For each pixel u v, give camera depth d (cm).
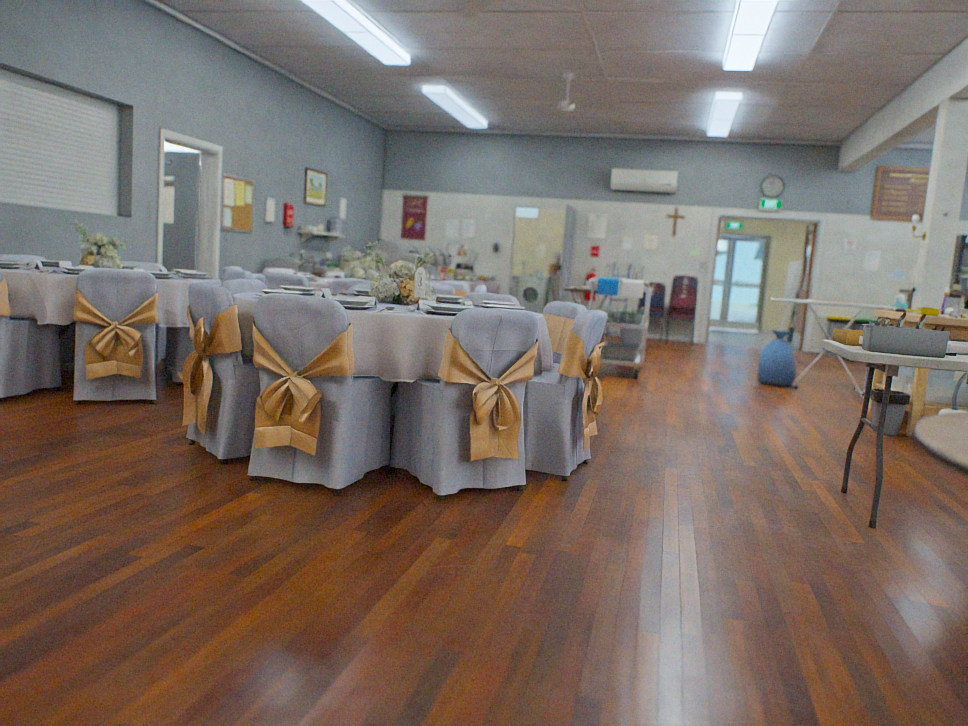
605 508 328.9
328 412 319.3
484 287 720.2
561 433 364.8
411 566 250.7
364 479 345.4
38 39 628.6
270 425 320.5
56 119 675.5
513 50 835.2
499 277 1351.1
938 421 156.4
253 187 963.7
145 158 767.6
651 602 236.6
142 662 181.6
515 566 257.2
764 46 759.6
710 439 491.4
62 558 236.8
